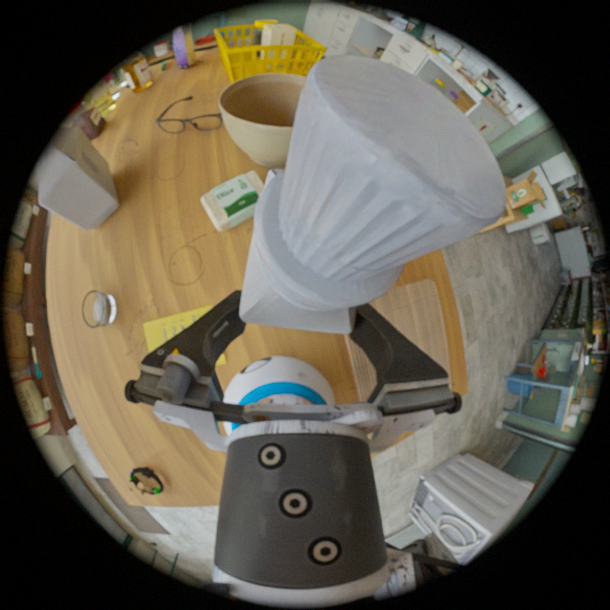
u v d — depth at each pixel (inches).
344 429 2.18
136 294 8.43
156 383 2.86
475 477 34.62
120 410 7.57
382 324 4.89
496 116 21.56
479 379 52.93
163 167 9.00
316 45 8.38
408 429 3.05
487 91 15.79
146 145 8.71
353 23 24.65
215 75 10.03
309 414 2.41
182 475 7.95
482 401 53.25
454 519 24.61
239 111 8.00
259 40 8.59
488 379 54.31
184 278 9.07
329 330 5.13
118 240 8.26
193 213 9.33
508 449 60.40
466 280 53.51
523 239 70.69
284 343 9.86
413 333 11.28
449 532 23.98
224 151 9.87
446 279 12.36
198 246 9.31
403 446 45.06
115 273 8.16
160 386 2.36
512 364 59.37
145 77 7.13
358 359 10.44
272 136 6.73
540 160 28.44
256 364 7.44
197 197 9.42
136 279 8.47
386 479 43.43
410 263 11.74
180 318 8.82
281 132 6.45
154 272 8.73
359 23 23.78
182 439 8.30
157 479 7.15
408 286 11.42
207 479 8.27
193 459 8.28
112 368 7.73
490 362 54.81
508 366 58.36
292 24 39.02
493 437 55.62
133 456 7.32
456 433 49.73
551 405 37.88
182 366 2.77
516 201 39.17
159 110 8.89
